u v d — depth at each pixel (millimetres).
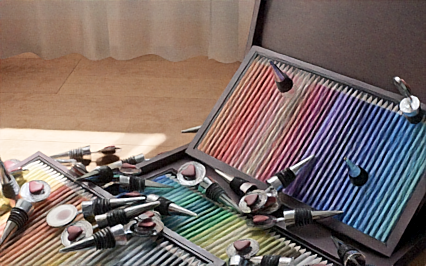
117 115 1112
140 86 1230
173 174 906
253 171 865
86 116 1107
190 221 793
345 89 855
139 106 1147
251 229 781
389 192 753
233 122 924
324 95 866
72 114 1114
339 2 870
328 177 805
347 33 866
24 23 1290
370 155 790
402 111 803
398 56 815
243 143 895
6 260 683
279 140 867
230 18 1224
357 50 858
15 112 1120
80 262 677
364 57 852
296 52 931
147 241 693
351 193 786
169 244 696
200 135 939
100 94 1194
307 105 872
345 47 871
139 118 1102
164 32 1255
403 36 807
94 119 1097
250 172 868
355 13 854
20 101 1163
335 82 875
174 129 1066
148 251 683
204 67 1324
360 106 830
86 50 1279
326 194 794
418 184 740
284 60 929
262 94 919
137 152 993
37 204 766
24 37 1304
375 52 839
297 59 931
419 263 746
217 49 1264
